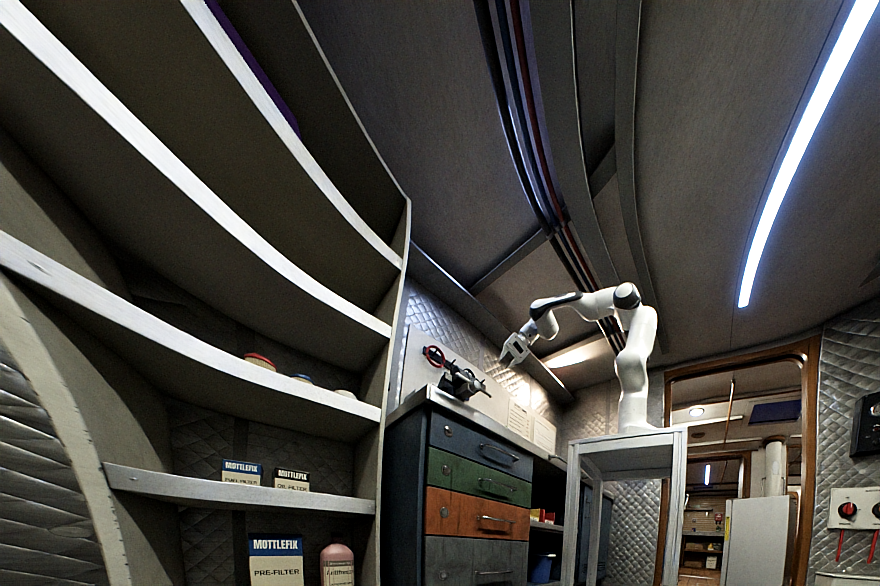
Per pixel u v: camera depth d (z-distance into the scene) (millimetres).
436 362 1301
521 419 1958
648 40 630
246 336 676
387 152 762
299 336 729
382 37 651
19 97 430
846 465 1182
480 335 1533
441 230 945
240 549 758
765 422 2414
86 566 527
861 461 1138
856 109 728
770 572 1559
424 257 984
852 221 883
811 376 1251
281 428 815
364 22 646
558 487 1846
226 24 580
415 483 782
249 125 532
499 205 856
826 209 851
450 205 860
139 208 483
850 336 1134
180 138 573
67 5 515
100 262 507
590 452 805
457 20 626
